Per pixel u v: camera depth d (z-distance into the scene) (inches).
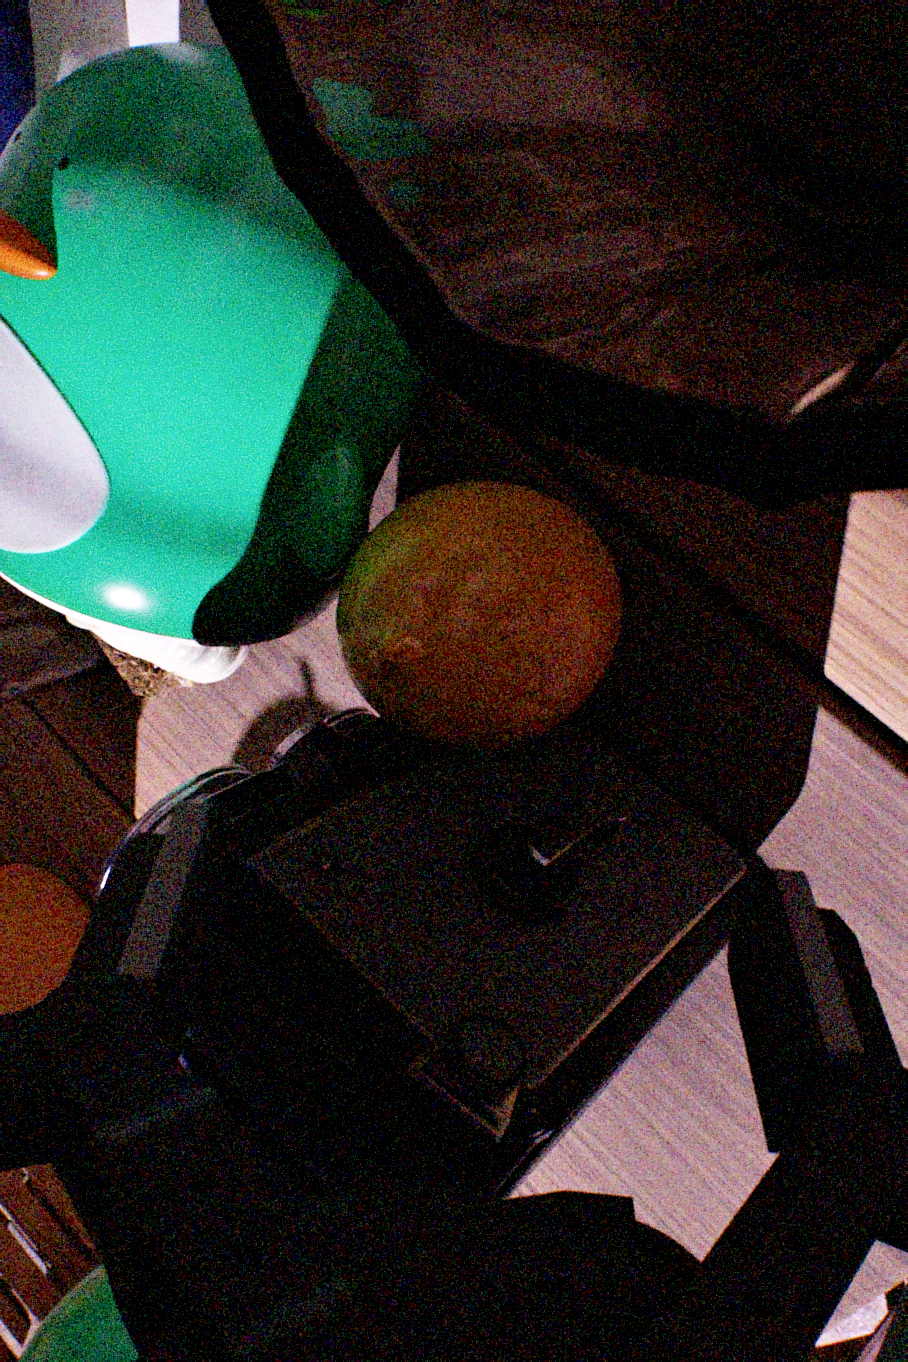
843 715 10.51
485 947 8.68
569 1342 4.49
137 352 8.88
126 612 9.98
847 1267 4.65
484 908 8.99
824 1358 45.26
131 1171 4.60
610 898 9.69
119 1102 5.07
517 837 9.19
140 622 10.08
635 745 11.78
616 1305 4.64
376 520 12.92
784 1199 4.87
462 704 9.23
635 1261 4.80
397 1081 8.05
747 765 11.12
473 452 11.94
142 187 8.61
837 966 6.62
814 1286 4.56
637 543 11.26
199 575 9.81
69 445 9.35
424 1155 7.48
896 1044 11.02
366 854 8.91
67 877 18.51
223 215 8.66
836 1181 5.01
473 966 8.48
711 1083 12.38
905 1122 5.52
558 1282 4.69
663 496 10.87
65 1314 14.65
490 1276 4.67
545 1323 4.54
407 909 8.65
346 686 13.87
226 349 8.92
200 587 9.88
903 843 10.45
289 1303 4.24
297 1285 4.30
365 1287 4.57
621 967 9.11
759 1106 6.58
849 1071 5.74
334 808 9.18
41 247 8.81
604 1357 4.46
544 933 9.05
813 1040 5.93
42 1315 76.07
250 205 8.70
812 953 6.45
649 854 10.36
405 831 9.29
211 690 15.29
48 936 17.33
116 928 6.16
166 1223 4.44
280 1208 4.55
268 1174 4.66
